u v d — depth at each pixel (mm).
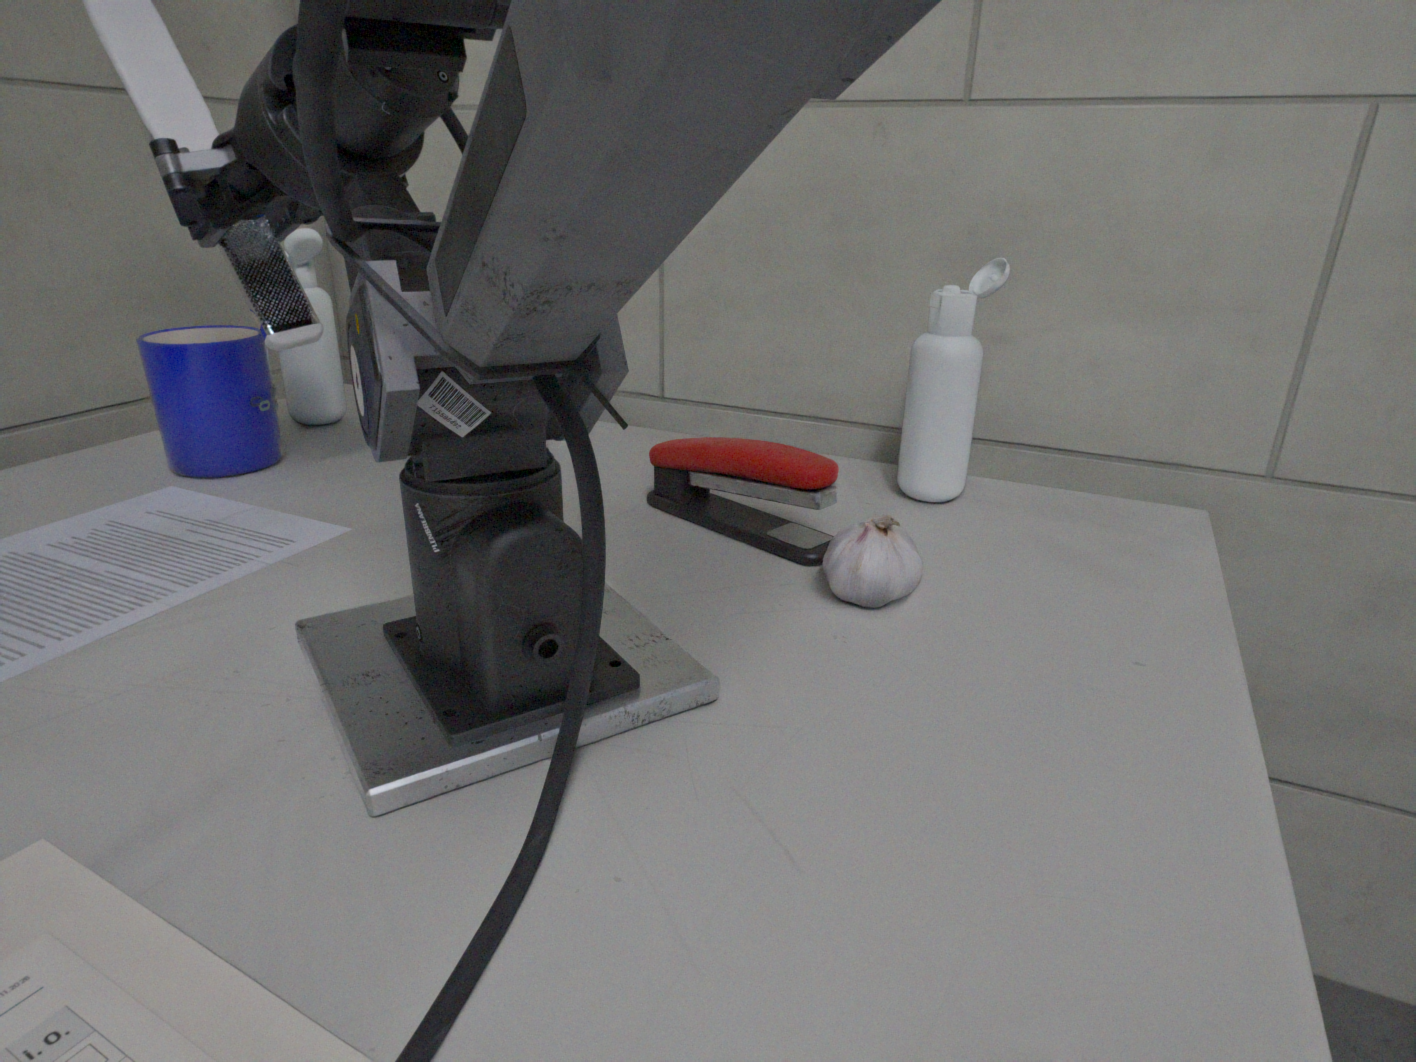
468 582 320
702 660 404
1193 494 662
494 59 170
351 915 262
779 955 252
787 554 508
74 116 687
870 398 740
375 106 377
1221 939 261
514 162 169
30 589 455
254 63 816
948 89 636
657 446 574
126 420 766
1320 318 592
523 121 160
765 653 411
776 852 290
